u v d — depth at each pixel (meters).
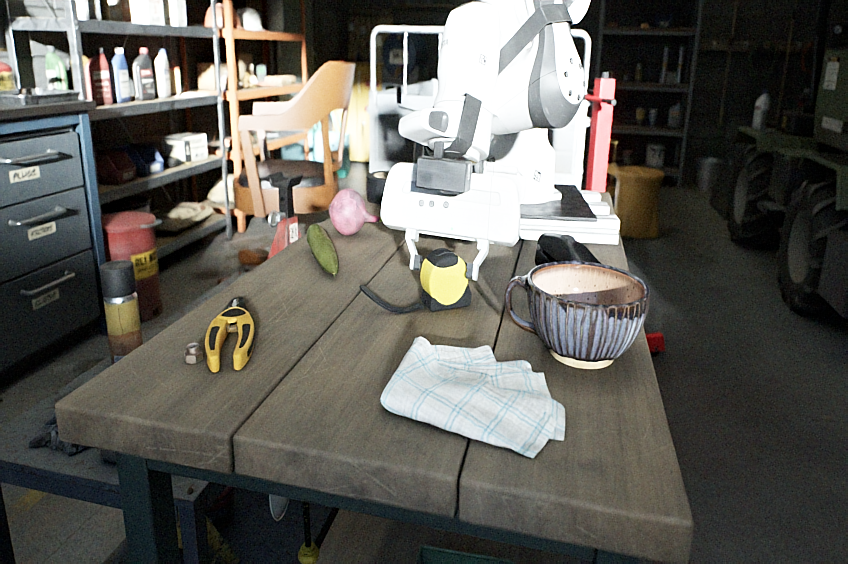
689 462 2.029
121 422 0.581
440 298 0.829
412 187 0.840
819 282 2.900
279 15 4.883
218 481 0.622
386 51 6.269
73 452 1.027
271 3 4.837
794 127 4.028
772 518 1.794
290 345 0.727
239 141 4.192
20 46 2.926
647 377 0.680
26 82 2.974
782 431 2.213
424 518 0.574
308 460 0.543
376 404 0.612
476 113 0.804
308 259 1.019
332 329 0.771
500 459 0.536
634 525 0.481
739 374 2.601
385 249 1.081
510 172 0.825
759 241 4.225
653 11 6.140
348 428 0.572
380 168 3.602
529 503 0.499
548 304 0.666
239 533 1.476
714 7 6.006
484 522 0.513
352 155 6.749
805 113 4.023
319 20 6.331
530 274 0.722
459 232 0.819
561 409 0.601
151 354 0.696
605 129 2.607
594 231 1.151
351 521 1.350
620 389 0.654
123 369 0.662
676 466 0.534
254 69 5.108
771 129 4.352
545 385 0.651
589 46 3.179
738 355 2.767
